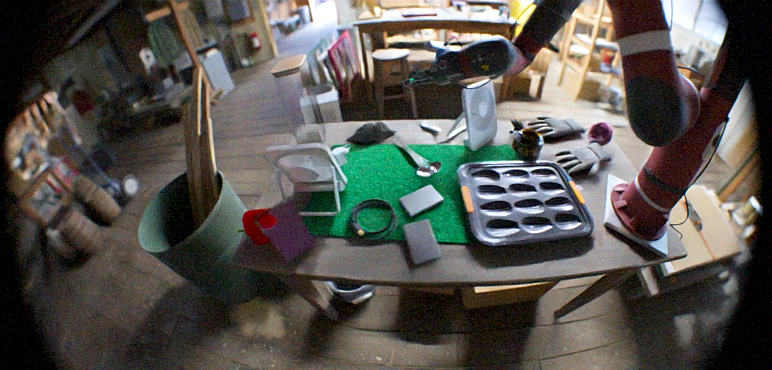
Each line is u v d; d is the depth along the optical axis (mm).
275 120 2603
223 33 4206
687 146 297
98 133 3277
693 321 652
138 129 3269
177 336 1016
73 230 1201
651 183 397
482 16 1969
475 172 660
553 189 597
